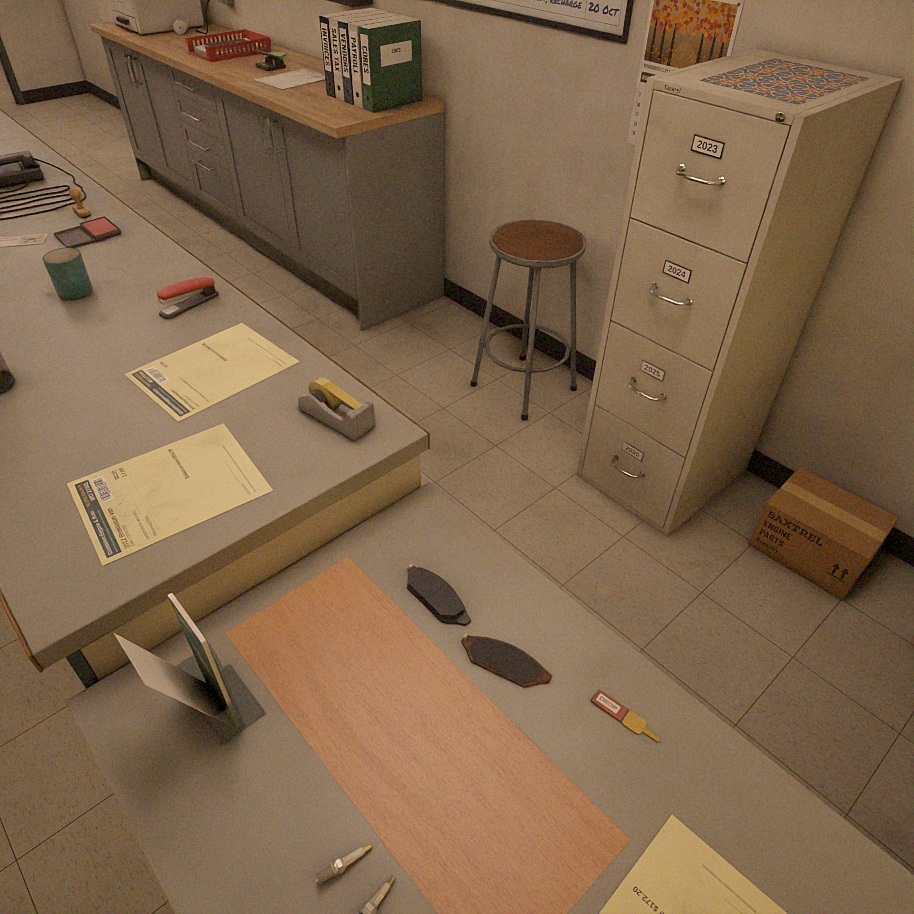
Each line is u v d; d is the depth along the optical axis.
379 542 1.238
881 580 2.189
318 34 3.328
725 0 1.905
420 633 1.098
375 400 1.350
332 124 2.645
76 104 5.857
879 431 2.123
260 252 3.830
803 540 2.126
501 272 3.102
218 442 1.251
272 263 3.734
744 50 1.929
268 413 1.316
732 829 0.886
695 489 2.255
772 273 1.751
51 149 2.384
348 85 2.797
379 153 2.802
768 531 2.206
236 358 1.449
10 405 1.325
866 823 1.645
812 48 1.801
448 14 2.670
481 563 1.206
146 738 0.966
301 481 1.181
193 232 4.011
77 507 1.127
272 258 3.771
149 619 1.041
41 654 0.937
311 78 3.124
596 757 0.954
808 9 1.769
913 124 1.710
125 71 4.018
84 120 5.535
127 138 5.219
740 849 0.869
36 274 1.715
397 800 0.908
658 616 2.079
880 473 2.180
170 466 1.202
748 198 1.597
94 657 1.005
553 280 2.882
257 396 1.355
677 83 1.611
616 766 0.945
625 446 2.267
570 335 2.951
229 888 0.830
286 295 3.480
